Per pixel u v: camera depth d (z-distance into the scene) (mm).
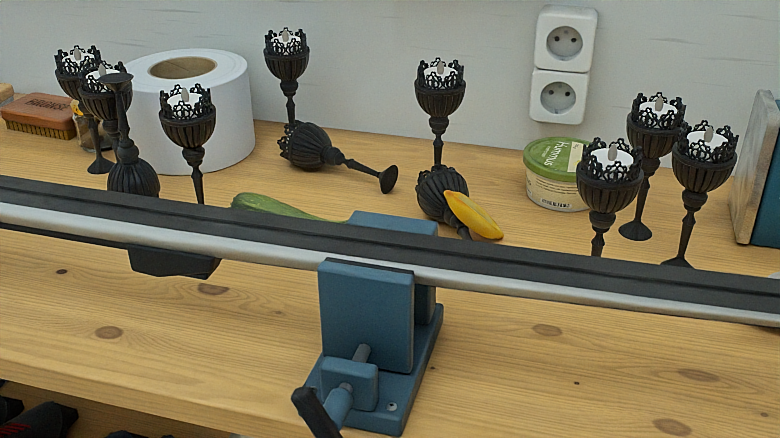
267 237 559
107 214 589
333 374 516
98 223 589
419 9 888
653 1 813
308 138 860
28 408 1320
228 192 844
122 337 626
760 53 809
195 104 701
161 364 598
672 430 538
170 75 924
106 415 1308
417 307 603
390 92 952
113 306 663
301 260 552
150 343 620
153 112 838
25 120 967
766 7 785
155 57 922
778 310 472
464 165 903
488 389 575
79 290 683
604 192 600
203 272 584
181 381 581
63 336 627
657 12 817
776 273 634
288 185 858
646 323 644
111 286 689
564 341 624
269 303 668
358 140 963
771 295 485
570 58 834
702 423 544
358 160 914
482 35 883
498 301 671
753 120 748
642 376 587
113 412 1314
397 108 961
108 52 1035
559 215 801
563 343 622
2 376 617
